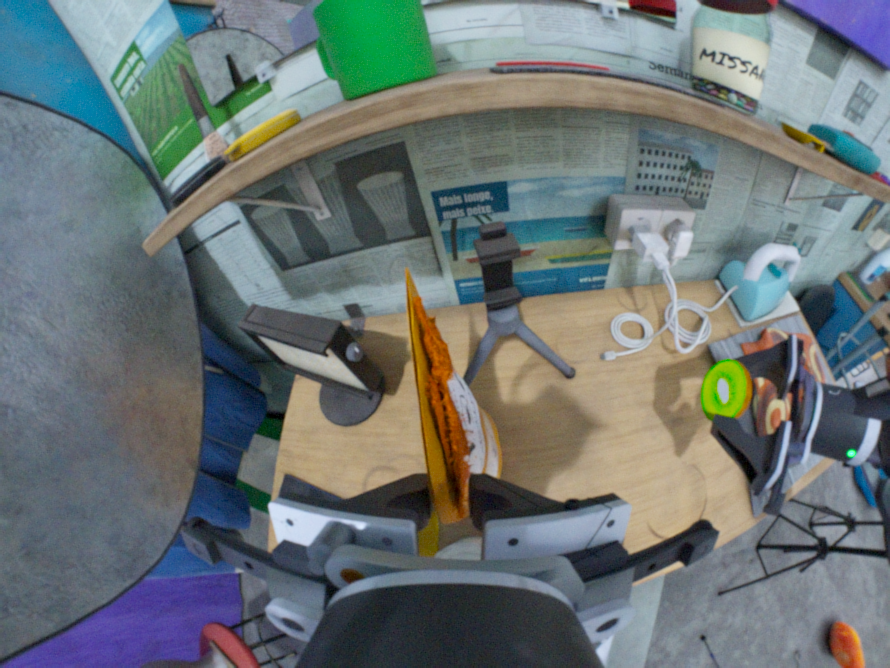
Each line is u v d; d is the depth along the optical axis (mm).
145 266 220
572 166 285
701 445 257
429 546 266
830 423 50
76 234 92
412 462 339
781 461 71
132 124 130
